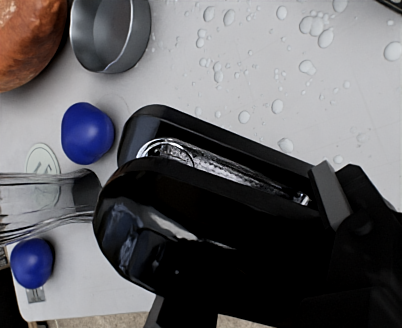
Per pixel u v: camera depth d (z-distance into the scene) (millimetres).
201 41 312
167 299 105
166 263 95
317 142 256
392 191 228
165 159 107
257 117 284
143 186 95
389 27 224
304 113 261
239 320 1192
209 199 100
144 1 339
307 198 132
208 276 96
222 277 96
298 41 260
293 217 107
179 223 91
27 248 455
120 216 96
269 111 278
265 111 280
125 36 366
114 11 374
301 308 55
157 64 347
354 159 241
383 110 229
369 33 231
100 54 392
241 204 103
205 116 316
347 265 63
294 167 135
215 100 308
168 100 341
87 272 440
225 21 296
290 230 102
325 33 247
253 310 103
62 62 445
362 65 235
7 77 412
